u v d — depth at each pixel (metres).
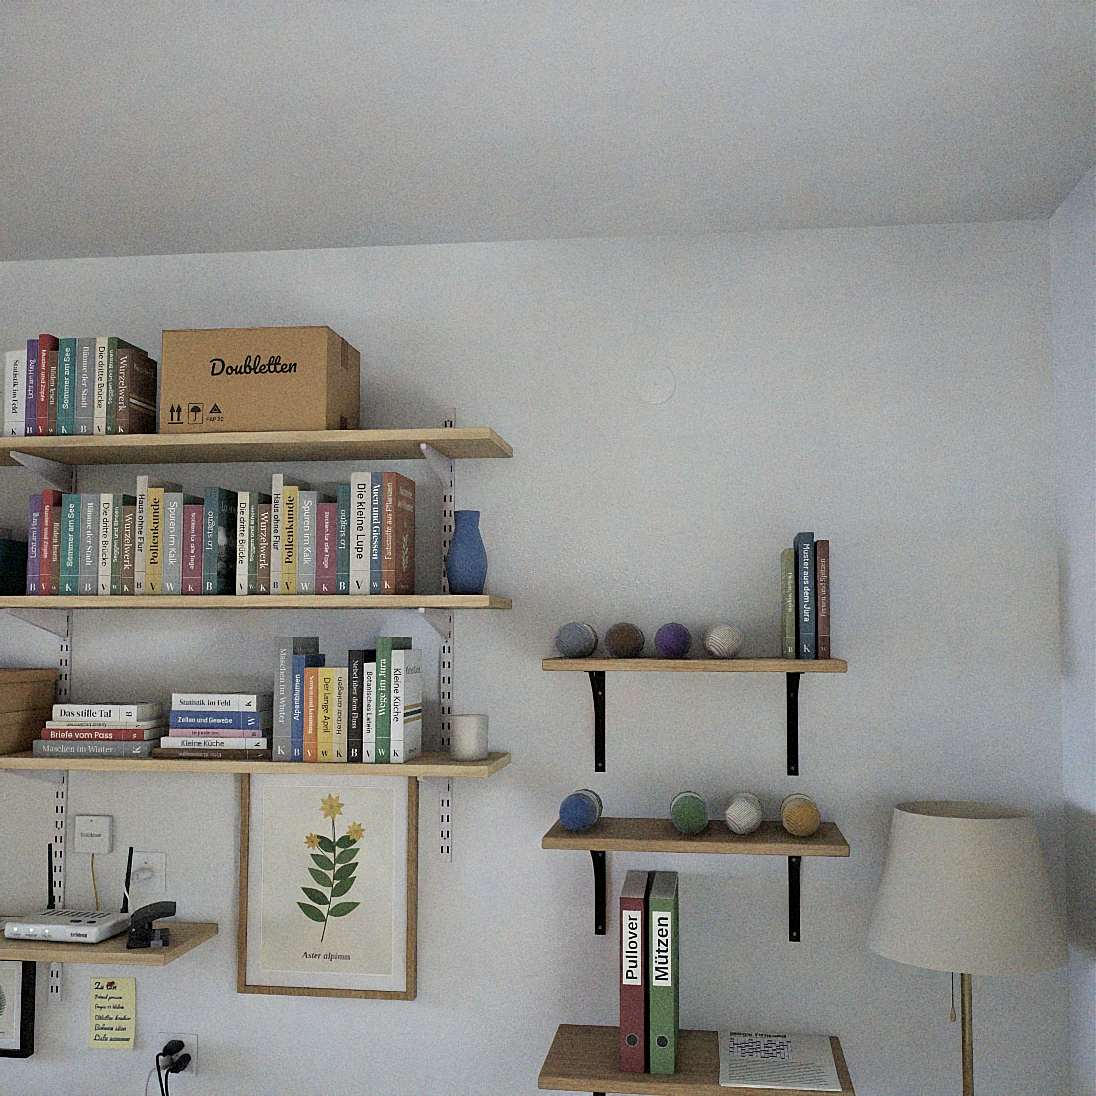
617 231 2.586
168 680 2.689
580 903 2.537
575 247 2.631
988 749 2.450
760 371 2.560
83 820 2.672
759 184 2.314
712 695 2.529
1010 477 2.479
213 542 2.432
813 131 2.069
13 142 2.124
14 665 2.739
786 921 2.480
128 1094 2.639
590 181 2.300
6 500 2.768
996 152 2.157
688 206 2.434
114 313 2.763
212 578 2.428
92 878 2.682
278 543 2.414
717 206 2.433
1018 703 2.448
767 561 2.532
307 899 2.594
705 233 2.595
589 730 2.558
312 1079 2.588
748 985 2.482
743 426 2.557
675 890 2.336
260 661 2.664
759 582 2.532
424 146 2.137
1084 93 1.921
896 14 1.677
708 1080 2.205
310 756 2.376
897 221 2.519
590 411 2.603
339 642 2.643
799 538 2.332
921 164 2.213
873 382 2.528
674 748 2.533
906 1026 2.436
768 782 2.503
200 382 2.441
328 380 2.422
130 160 2.204
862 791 2.477
